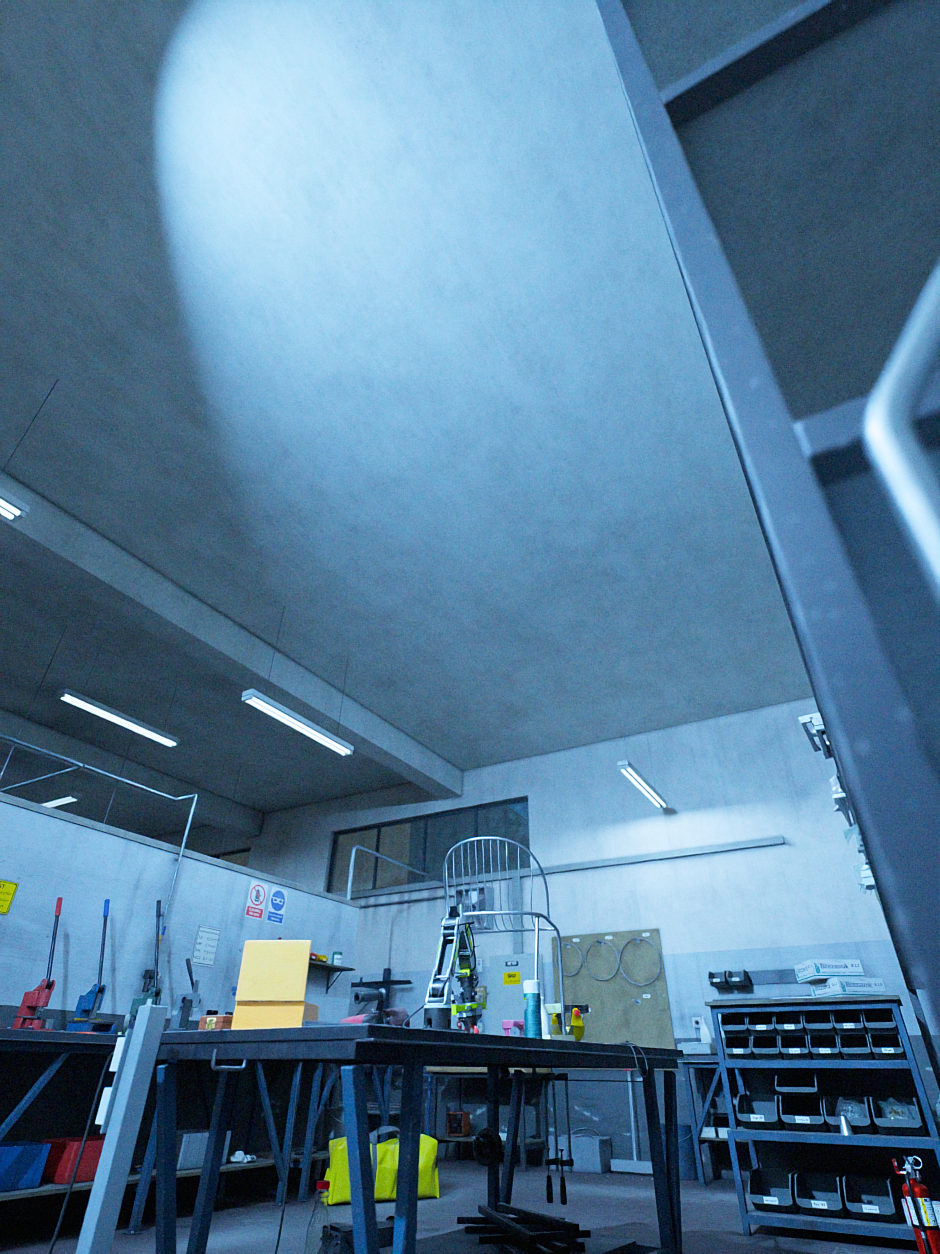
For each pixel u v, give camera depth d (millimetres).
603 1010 6580
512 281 3412
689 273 829
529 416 4111
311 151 2939
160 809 10369
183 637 5602
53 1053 3802
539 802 8115
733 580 5448
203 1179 1965
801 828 6523
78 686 7065
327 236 3237
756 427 651
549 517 4854
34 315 3591
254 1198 4405
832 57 1084
